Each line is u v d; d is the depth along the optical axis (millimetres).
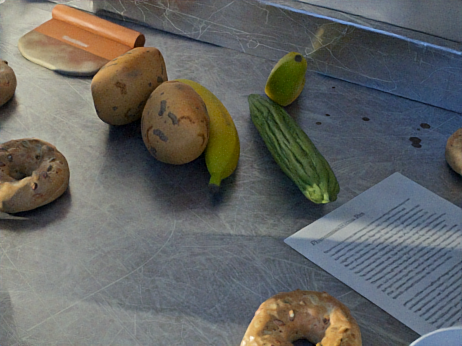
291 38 1004
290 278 757
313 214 823
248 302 735
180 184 853
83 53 1026
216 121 881
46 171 826
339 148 903
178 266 766
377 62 969
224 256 777
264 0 997
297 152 830
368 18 974
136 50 911
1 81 943
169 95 849
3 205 802
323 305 697
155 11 1071
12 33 1077
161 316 721
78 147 897
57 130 919
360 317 723
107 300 733
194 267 766
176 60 1031
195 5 1040
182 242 790
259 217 818
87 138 909
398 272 763
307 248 785
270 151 875
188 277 756
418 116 951
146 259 772
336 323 684
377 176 869
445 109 963
